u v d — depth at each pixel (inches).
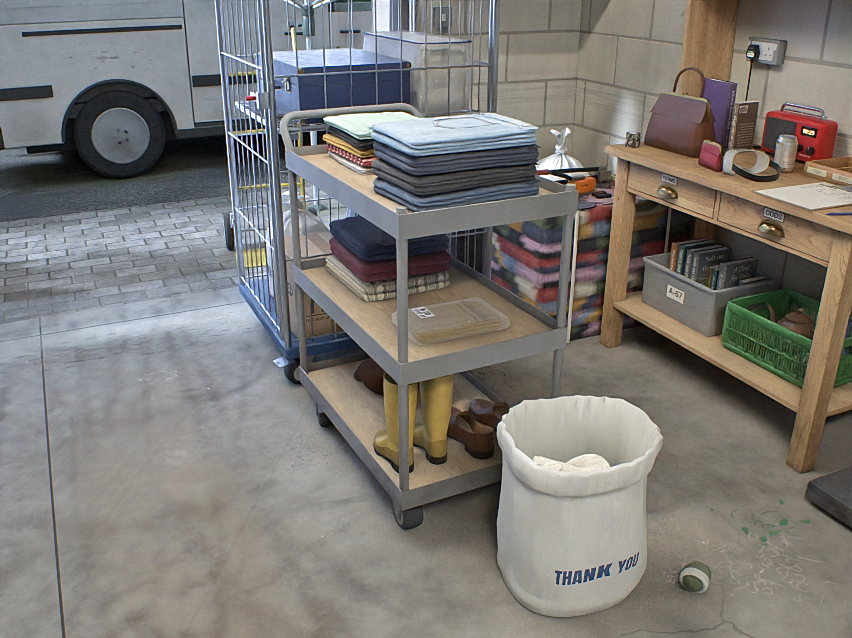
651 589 77.99
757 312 110.62
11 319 137.89
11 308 142.29
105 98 218.07
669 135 112.89
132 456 99.14
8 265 162.79
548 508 68.83
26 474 95.30
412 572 80.36
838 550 82.88
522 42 149.49
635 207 125.65
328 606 75.96
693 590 76.58
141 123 224.65
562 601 73.42
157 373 119.46
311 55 115.08
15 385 115.75
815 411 92.35
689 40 116.03
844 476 89.75
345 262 94.39
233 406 110.63
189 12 218.84
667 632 72.80
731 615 74.63
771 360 105.18
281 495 92.05
